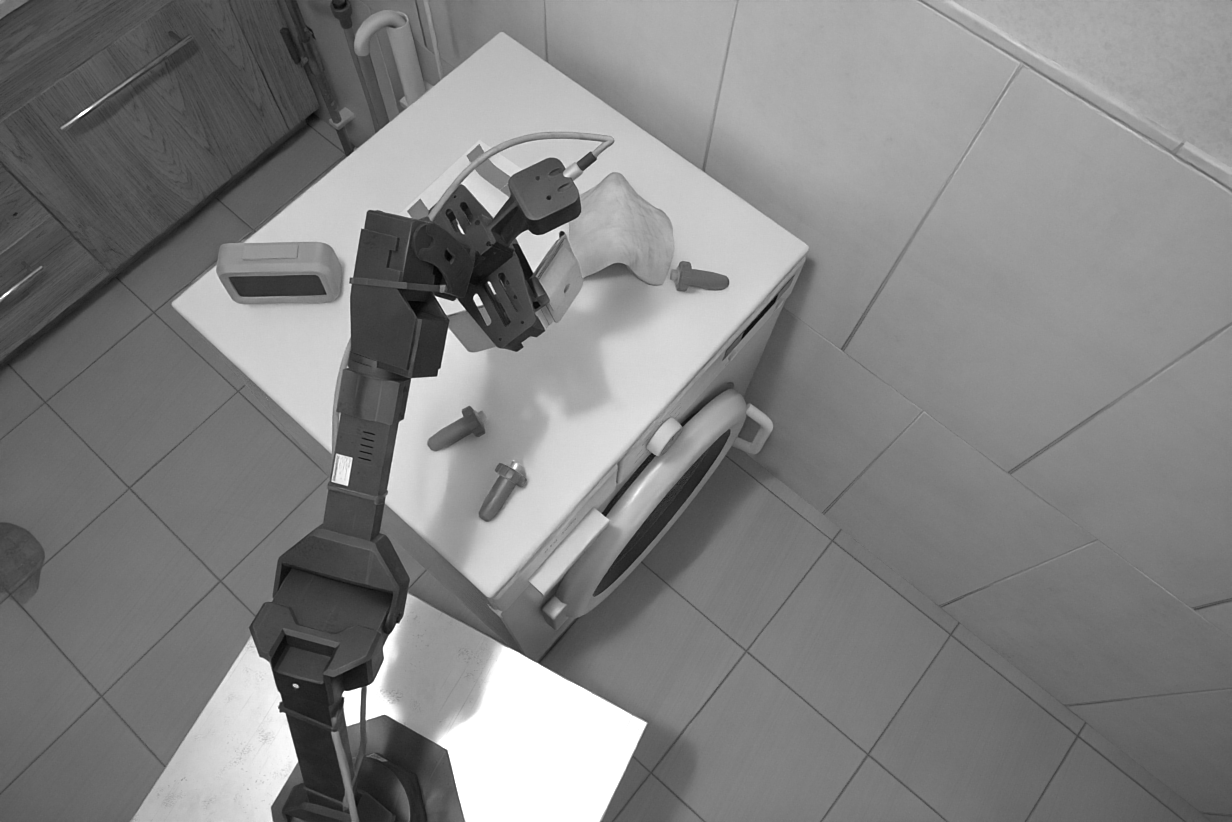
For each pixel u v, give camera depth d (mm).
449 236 648
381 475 664
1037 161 839
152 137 1783
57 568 1779
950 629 1772
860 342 1281
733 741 1683
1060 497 1217
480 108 1186
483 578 945
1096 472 1122
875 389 1348
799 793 1650
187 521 1822
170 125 1800
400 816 899
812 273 1238
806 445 1665
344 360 723
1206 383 894
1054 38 743
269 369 1033
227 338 1047
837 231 1130
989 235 953
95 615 1745
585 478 991
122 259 1926
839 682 1729
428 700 1021
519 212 684
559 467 995
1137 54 704
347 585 692
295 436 1383
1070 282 921
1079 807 1650
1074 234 872
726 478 1885
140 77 1673
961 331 1104
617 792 1644
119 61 1617
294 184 2147
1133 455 1050
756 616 1774
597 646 1746
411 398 1023
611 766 998
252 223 2102
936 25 807
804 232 1180
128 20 1580
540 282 821
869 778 1662
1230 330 828
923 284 1089
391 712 1015
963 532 1487
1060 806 1650
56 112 1580
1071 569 1335
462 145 1162
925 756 1679
